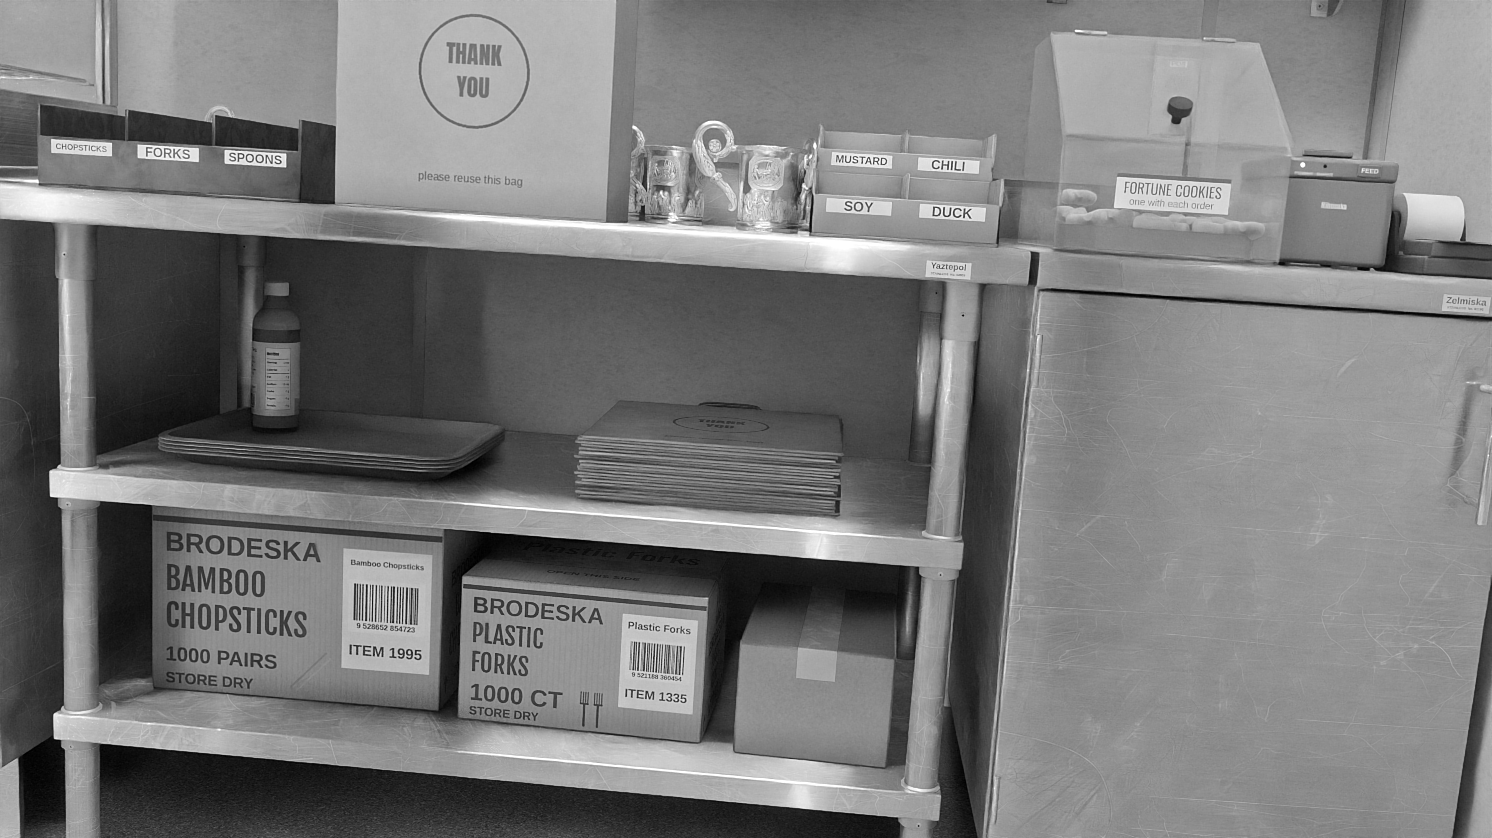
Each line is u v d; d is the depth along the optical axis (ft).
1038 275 4.936
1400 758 5.173
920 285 7.043
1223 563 5.116
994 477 5.903
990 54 6.846
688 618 5.712
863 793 5.450
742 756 5.688
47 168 5.438
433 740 5.651
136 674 6.184
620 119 5.430
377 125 5.254
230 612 5.950
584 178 5.236
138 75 7.200
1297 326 4.966
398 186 5.284
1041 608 5.195
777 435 5.850
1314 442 5.023
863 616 6.118
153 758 6.992
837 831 6.653
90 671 5.691
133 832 6.191
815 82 6.933
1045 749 5.276
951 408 5.212
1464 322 4.918
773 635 5.758
